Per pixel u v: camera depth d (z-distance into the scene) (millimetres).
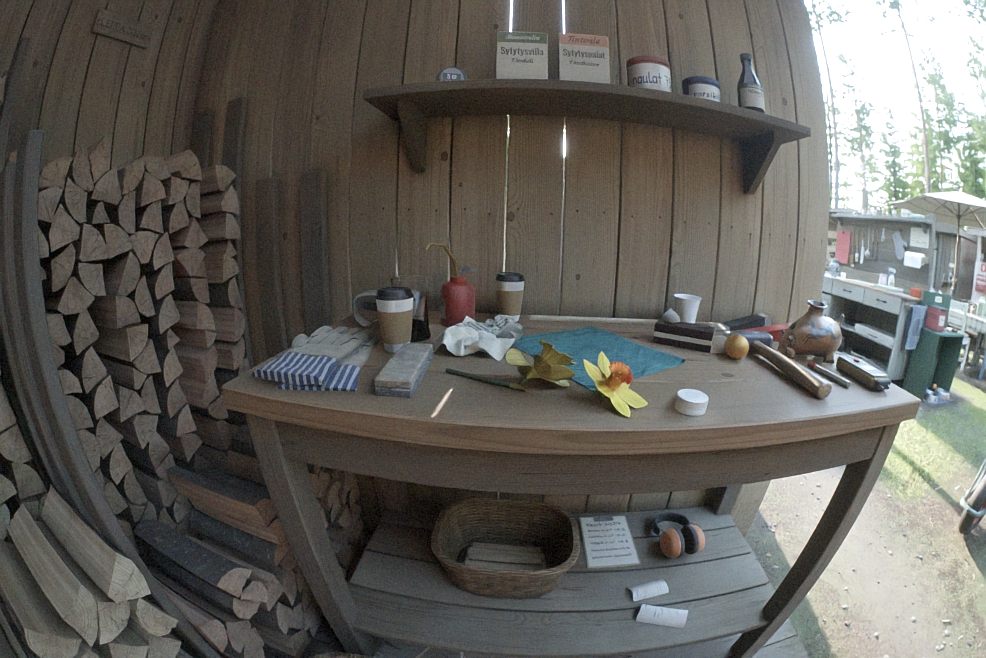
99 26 336
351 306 961
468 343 639
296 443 464
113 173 429
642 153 810
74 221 350
